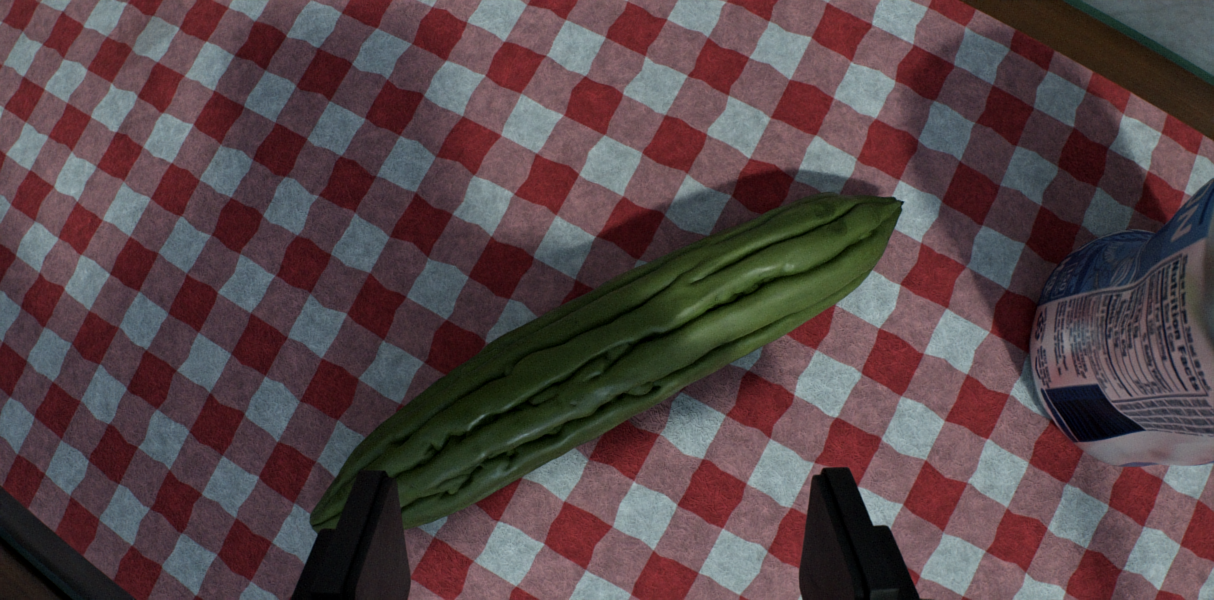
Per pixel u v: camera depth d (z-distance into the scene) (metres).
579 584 0.260
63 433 0.287
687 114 0.279
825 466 0.257
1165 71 0.273
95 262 0.296
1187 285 0.158
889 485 0.254
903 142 0.270
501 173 0.283
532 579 0.261
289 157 0.293
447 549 0.266
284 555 0.271
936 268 0.262
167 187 0.297
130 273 0.294
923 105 0.271
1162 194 0.257
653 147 0.279
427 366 0.276
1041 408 0.252
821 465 0.257
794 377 0.262
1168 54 0.274
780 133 0.275
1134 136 0.261
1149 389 0.182
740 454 0.261
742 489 0.259
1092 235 0.258
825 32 0.279
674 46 0.284
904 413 0.257
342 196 0.288
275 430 0.278
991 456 0.251
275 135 0.295
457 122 0.288
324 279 0.284
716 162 0.276
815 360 0.262
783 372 0.263
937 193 0.266
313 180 0.291
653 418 0.265
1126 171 0.260
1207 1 0.239
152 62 0.307
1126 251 0.204
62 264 0.298
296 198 0.290
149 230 0.296
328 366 0.280
